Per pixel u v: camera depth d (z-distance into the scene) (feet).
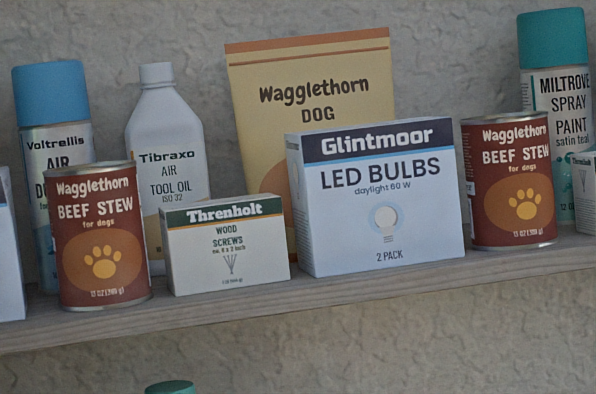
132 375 3.764
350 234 3.201
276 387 3.857
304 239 3.269
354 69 3.544
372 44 3.565
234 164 3.770
